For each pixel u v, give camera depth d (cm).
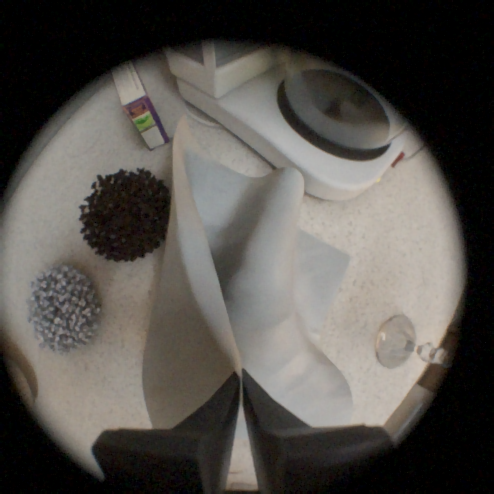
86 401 20.1
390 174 20.3
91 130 21.4
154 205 17.8
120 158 21.1
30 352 20.5
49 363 20.4
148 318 20.3
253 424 7.1
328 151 16.2
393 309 19.8
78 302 18.2
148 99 14.3
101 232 19.0
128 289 20.5
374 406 19.3
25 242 21.1
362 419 19.3
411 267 19.9
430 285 19.7
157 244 19.2
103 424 19.9
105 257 18.3
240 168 20.7
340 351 19.8
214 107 18.0
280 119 16.7
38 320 17.9
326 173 16.4
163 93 21.4
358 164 16.4
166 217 17.8
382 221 20.2
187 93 18.7
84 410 20.1
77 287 18.4
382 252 20.0
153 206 18.4
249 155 20.7
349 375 19.6
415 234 20.0
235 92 16.9
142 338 20.2
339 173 16.4
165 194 18.8
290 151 16.6
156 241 18.1
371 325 19.8
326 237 20.2
